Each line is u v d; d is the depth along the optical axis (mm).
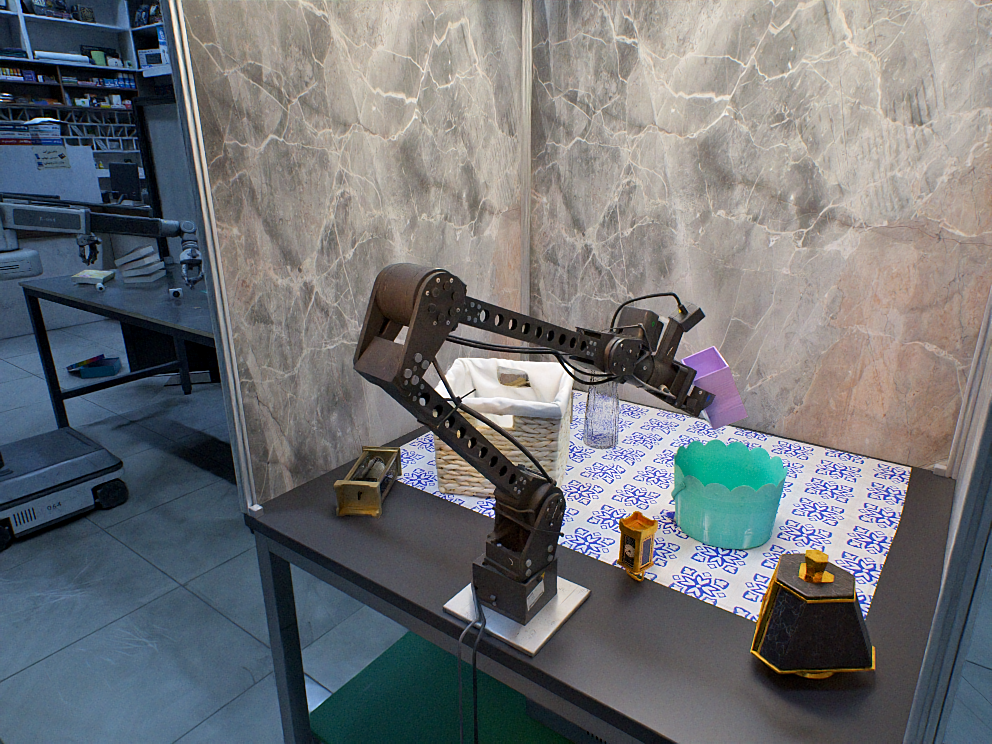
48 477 2565
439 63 1431
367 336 714
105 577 2328
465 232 1611
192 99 999
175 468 3118
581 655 881
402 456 1455
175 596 2225
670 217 1560
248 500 1218
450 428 769
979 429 946
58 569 2377
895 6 1208
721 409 1106
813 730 768
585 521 1195
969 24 1155
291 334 1248
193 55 1007
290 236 1206
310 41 1165
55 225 2364
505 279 1788
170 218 3715
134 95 7019
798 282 1430
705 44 1414
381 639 2014
